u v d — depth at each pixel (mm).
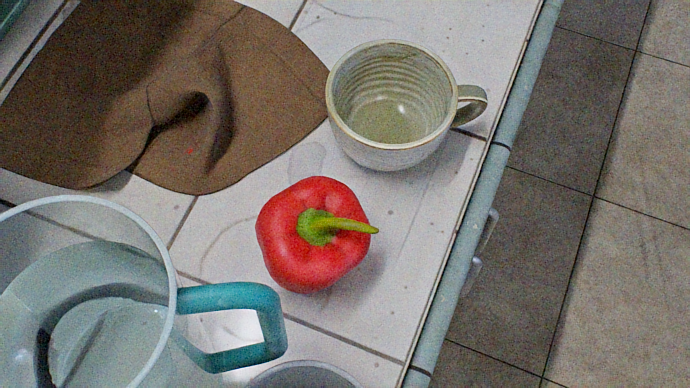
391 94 598
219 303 346
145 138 580
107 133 581
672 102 1589
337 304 533
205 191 569
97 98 598
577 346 1349
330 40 640
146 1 651
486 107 559
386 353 517
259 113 600
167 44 631
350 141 527
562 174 1508
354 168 583
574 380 1321
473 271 782
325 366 437
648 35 1670
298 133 594
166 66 615
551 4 658
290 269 477
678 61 1638
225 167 576
